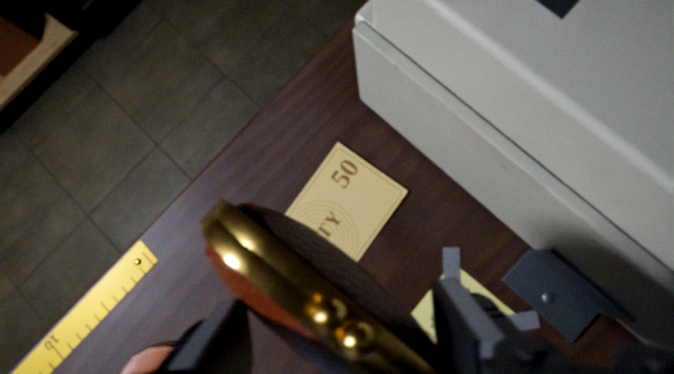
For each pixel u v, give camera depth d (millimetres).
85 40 1417
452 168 265
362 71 246
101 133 1353
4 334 1273
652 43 136
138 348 296
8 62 1284
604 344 264
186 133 1320
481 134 190
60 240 1305
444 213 289
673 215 138
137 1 1424
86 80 1393
